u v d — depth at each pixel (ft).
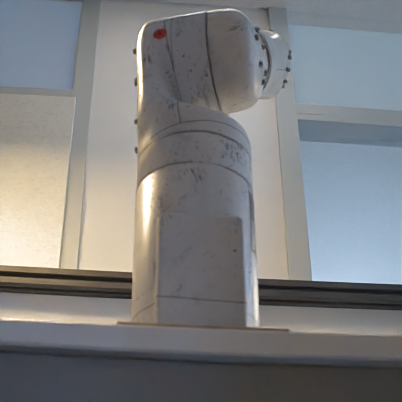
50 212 6.541
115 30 7.809
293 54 8.071
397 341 1.893
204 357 1.850
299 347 1.863
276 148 7.204
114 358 1.843
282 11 8.097
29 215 6.508
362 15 8.200
